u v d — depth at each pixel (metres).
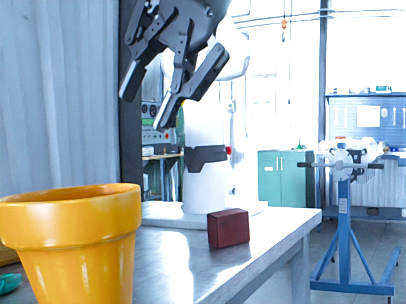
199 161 0.806
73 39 0.756
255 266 0.596
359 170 2.724
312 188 5.310
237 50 0.820
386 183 5.359
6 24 0.613
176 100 0.331
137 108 1.002
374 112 5.192
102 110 0.868
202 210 0.813
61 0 0.719
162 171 3.770
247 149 5.467
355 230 4.930
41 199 0.314
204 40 0.333
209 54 0.330
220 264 0.551
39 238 0.252
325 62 5.158
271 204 5.055
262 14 5.187
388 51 5.125
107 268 0.303
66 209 0.260
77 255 0.276
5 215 0.246
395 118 5.184
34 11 0.664
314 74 5.229
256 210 0.926
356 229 4.984
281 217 0.898
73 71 0.763
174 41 0.325
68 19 0.739
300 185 4.985
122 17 0.897
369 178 3.005
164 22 0.316
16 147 0.638
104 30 0.847
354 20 5.099
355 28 5.120
